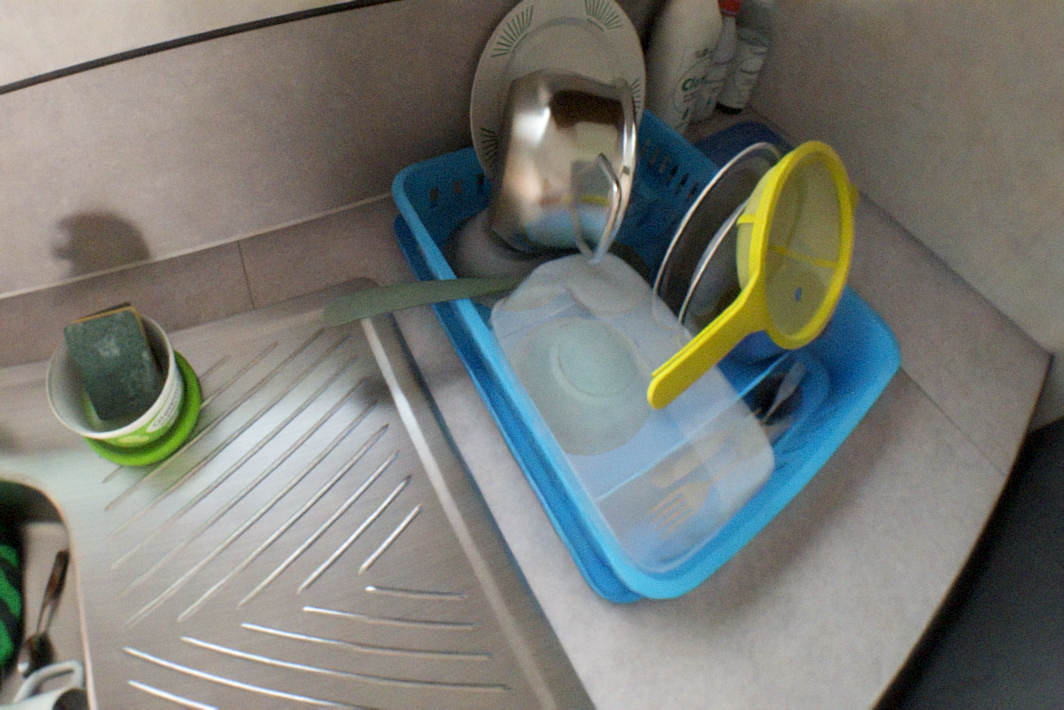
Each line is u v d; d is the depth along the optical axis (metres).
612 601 0.229
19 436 0.346
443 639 0.234
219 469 0.343
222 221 0.533
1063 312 0.262
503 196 0.377
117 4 0.374
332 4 0.448
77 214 0.458
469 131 0.591
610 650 0.212
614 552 0.216
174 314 0.471
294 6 0.435
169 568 0.273
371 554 0.289
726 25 0.590
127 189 0.464
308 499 0.325
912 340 0.342
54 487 0.314
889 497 0.236
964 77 0.364
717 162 0.594
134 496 0.318
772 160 0.370
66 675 0.253
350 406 0.391
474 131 0.497
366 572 0.277
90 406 0.358
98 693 0.190
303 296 0.484
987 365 0.290
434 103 0.545
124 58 0.390
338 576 0.275
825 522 0.241
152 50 0.396
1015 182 0.316
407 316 0.466
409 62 0.501
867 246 0.454
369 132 0.535
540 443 0.283
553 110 0.361
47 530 0.360
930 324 0.349
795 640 0.182
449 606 0.253
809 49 0.583
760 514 0.211
